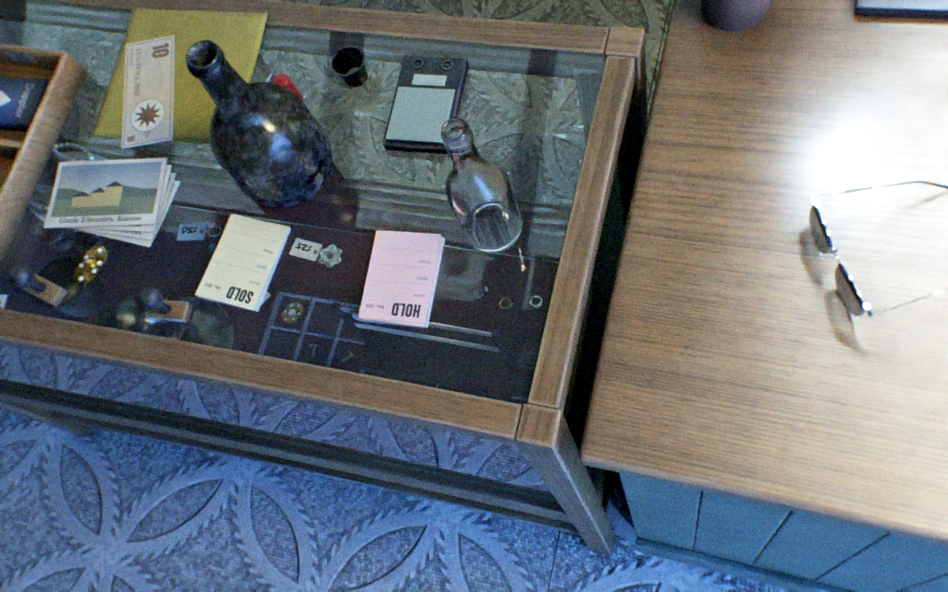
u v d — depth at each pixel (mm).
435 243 1016
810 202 984
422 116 1069
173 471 2018
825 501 874
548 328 959
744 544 1333
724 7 1046
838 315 935
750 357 936
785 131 1020
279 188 1029
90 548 1992
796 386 917
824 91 1029
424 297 995
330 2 2420
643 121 1206
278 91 998
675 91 1067
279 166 995
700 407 927
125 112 1180
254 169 992
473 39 1116
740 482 894
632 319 975
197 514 1971
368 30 1153
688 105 1056
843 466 882
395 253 1022
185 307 1041
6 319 1099
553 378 938
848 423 895
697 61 1075
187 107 1165
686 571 1736
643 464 918
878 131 999
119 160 1148
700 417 924
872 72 1026
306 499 1934
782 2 1081
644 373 951
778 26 1070
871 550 1108
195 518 1968
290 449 1535
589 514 1314
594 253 1004
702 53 1078
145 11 1235
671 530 1394
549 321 962
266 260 1053
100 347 1060
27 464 2095
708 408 925
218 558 1926
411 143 1064
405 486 1758
